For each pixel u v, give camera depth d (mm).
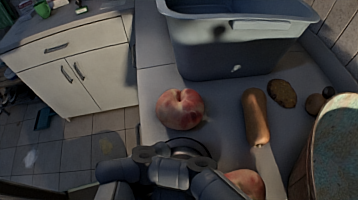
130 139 1311
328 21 386
